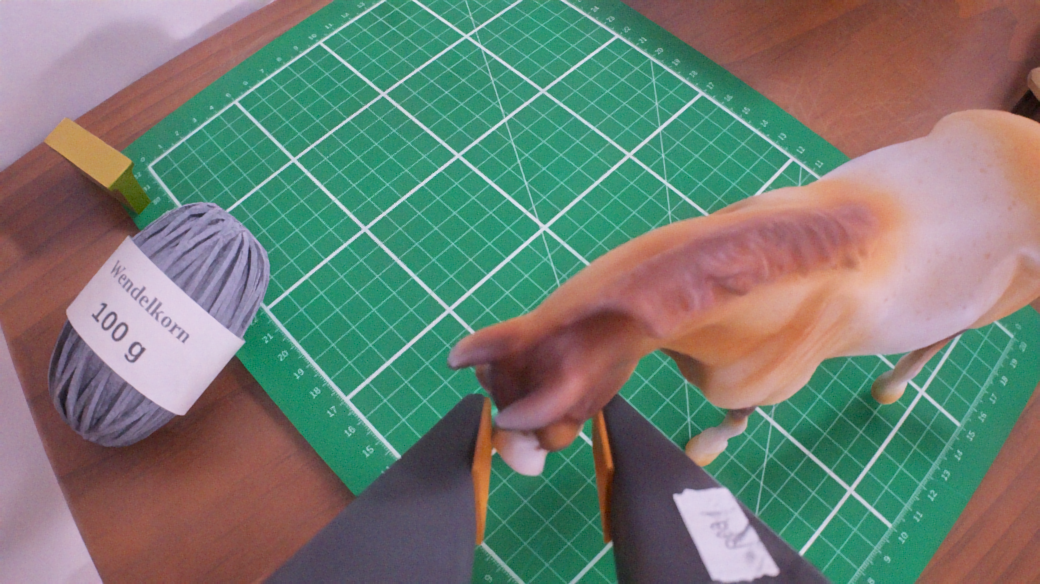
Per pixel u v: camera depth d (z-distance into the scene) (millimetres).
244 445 261
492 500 248
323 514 249
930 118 325
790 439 254
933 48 347
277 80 336
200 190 309
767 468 250
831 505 243
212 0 358
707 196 301
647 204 300
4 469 505
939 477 245
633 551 98
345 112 326
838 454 251
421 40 345
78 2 305
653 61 336
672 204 300
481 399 150
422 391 266
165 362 228
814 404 260
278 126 323
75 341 223
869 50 345
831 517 241
